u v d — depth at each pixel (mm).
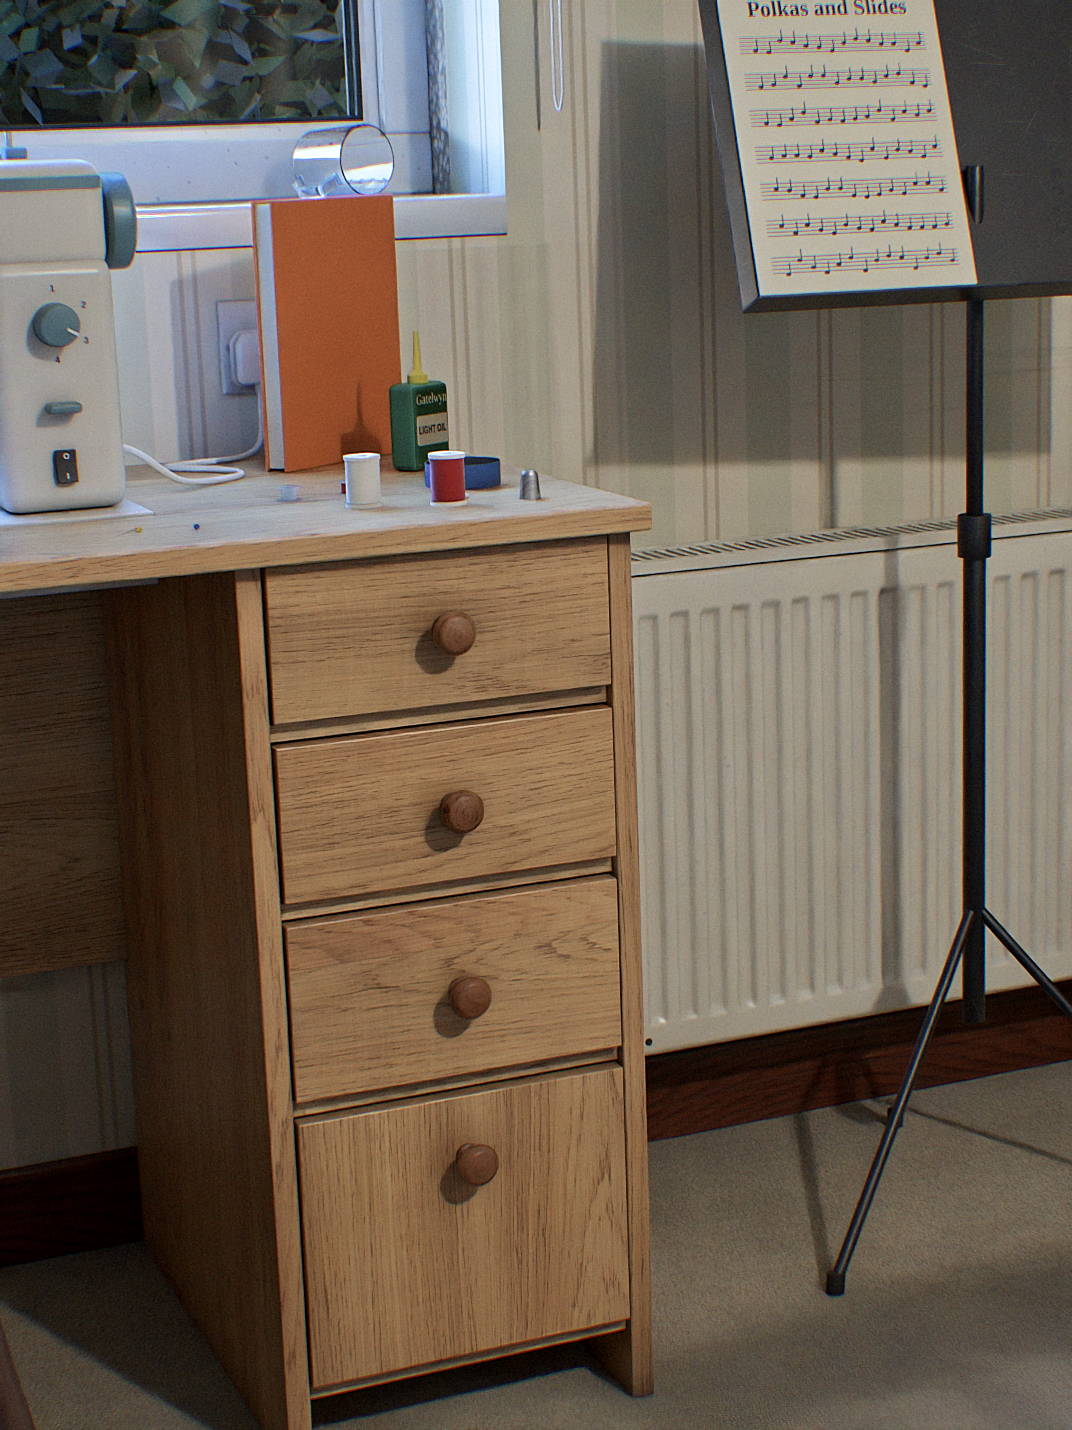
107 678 2321
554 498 2002
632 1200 2096
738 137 2257
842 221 2270
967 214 2309
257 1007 1950
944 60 2327
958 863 2630
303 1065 1955
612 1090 2064
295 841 1917
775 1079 2723
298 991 1941
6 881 2324
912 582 2544
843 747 2550
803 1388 2142
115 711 2306
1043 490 2731
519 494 2005
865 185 2282
